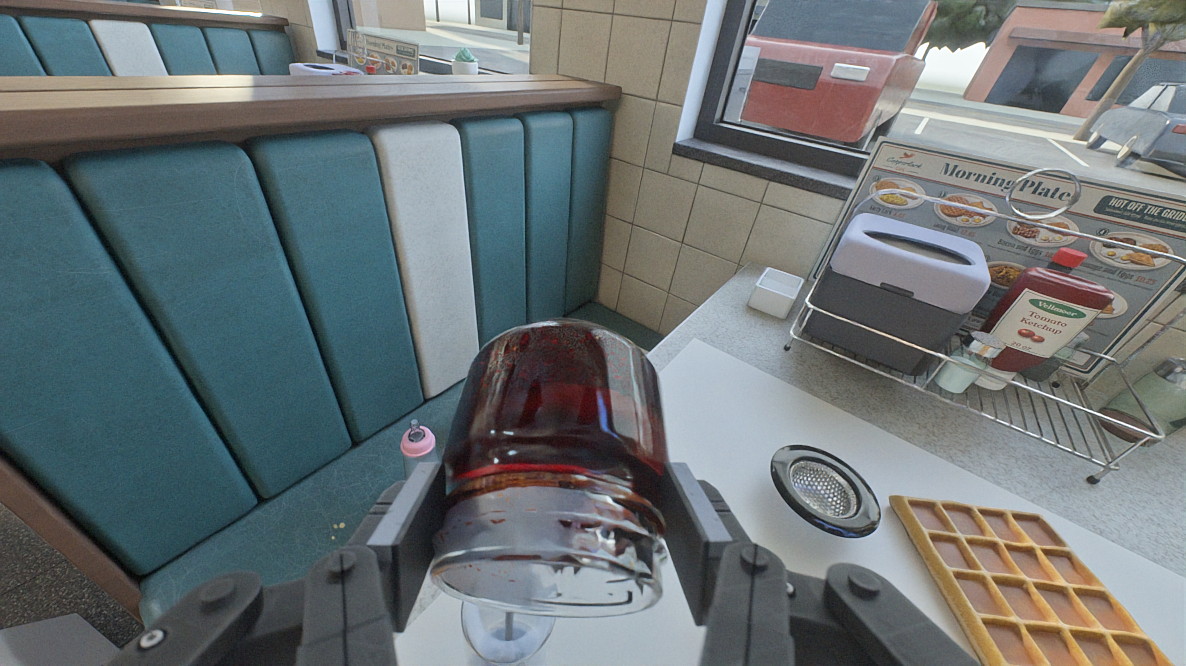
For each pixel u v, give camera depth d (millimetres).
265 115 481
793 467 464
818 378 649
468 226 811
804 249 917
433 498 113
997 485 515
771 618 71
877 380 660
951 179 674
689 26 880
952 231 690
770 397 597
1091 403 669
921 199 701
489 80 820
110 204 420
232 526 658
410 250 714
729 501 455
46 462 455
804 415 575
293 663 74
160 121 417
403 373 805
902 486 495
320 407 692
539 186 908
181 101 433
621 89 986
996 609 376
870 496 439
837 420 574
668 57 931
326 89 568
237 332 554
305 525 669
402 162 644
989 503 488
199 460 577
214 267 507
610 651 334
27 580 951
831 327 642
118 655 62
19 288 395
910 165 698
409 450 640
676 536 111
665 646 341
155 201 445
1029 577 404
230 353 556
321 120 528
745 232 982
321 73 1326
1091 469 553
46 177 388
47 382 433
